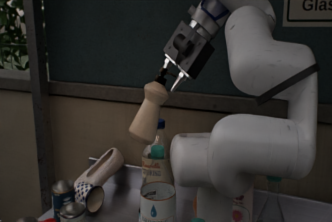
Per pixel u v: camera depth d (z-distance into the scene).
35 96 1.413
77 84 1.405
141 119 0.861
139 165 1.371
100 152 1.439
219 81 1.169
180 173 0.717
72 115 1.462
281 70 0.545
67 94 1.435
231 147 0.532
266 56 0.545
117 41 1.302
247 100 1.131
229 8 0.780
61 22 1.391
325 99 1.045
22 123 1.592
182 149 0.722
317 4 1.004
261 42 0.558
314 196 1.115
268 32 0.595
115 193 1.313
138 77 1.295
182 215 1.165
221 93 1.175
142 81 1.291
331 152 1.068
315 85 0.545
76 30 1.368
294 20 1.037
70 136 1.489
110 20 1.296
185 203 1.238
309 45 1.034
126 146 1.379
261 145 0.530
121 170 1.354
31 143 1.594
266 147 0.530
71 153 1.506
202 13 0.832
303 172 0.542
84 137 1.458
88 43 1.357
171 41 0.887
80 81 1.409
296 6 1.027
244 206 0.987
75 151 1.494
